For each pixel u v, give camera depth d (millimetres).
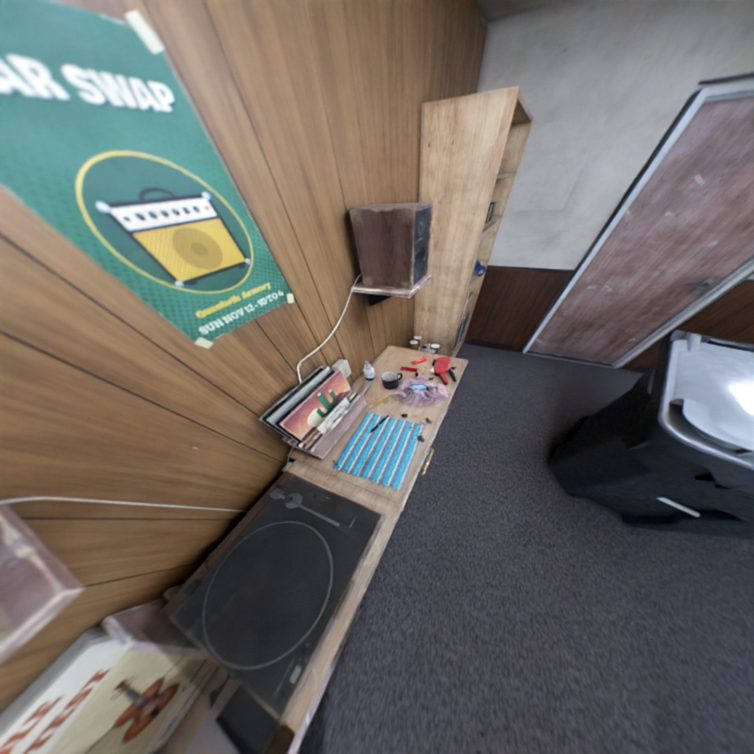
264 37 385
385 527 687
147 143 318
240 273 491
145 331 391
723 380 725
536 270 1789
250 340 573
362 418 1007
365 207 676
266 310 581
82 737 495
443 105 808
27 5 223
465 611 1051
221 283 466
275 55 407
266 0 371
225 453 635
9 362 287
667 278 1573
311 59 460
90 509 415
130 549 504
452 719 845
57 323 308
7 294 269
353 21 505
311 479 812
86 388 354
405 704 875
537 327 2263
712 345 958
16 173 248
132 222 333
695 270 1488
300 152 509
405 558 1210
